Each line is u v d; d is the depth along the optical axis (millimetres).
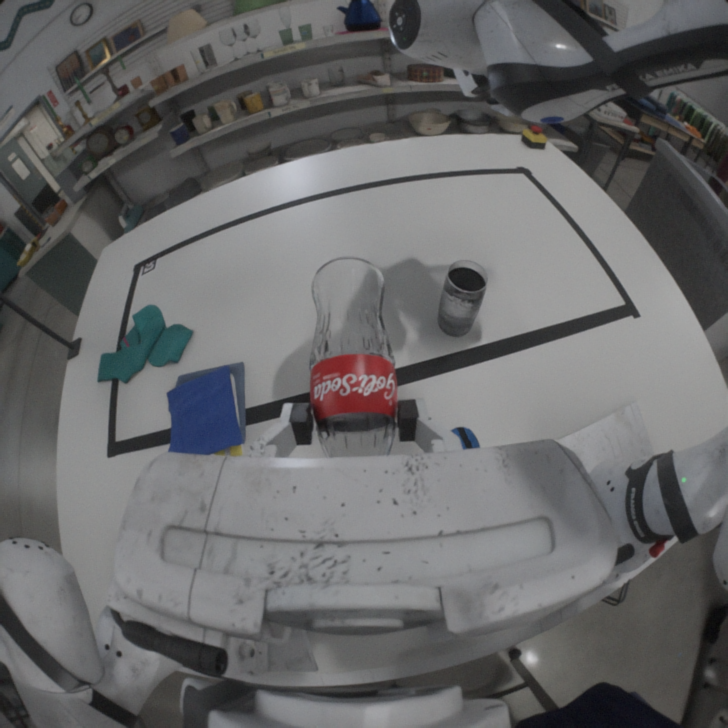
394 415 167
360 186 730
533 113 167
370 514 97
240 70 976
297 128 1425
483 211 653
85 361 617
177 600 65
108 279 741
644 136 1774
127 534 81
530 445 118
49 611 82
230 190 813
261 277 631
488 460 113
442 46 167
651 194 929
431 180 718
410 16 139
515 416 460
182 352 570
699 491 162
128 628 57
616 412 423
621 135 1928
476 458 115
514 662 712
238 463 116
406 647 331
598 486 352
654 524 219
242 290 623
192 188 1372
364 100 1334
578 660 691
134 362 569
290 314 582
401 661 320
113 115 869
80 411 556
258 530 91
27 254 907
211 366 556
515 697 671
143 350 576
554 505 92
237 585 73
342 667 322
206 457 119
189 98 1016
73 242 1024
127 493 465
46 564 108
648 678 460
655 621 647
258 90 1125
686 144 1561
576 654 711
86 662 82
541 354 496
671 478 206
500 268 578
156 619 65
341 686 809
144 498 96
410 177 730
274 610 65
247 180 823
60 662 59
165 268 700
